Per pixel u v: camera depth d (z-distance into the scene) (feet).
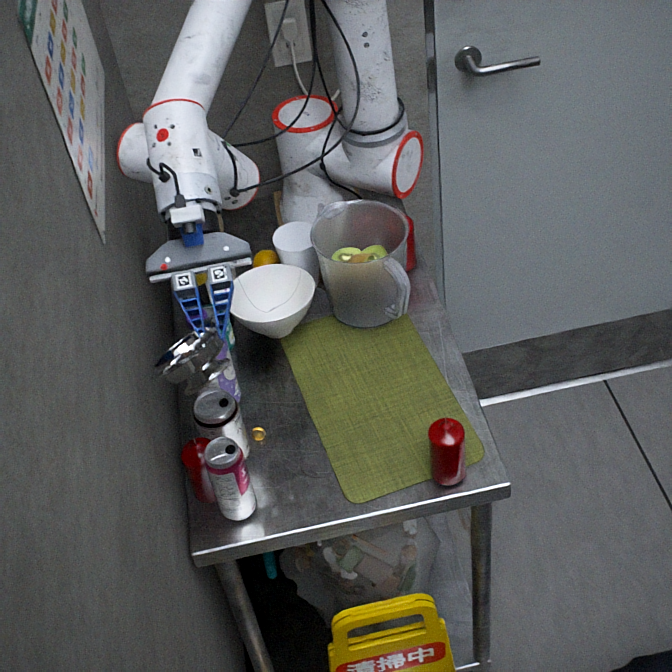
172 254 3.674
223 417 4.265
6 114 2.635
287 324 4.907
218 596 5.025
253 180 4.211
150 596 3.256
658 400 7.901
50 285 2.739
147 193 5.523
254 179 4.218
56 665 2.088
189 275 3.671
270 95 5.694
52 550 2.233
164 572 3.610
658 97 6.270
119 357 3.587
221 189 4.059
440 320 5.119
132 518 3.222
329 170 5.288
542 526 7.147
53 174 3.084
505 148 6.313
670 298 7.657
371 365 4.919
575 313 7.559
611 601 6.658
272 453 4.579
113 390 3.344
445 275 7.000
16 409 2.177
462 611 5.920
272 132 5.872
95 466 2.838
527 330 7.587
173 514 4.100
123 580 2.900
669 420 7.741
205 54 4.254
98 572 2.618
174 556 3.907
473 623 5.387
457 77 5.870
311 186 5.482
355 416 4.683
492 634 6.570
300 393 4.840
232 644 5.200
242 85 5.613
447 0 5.506
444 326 5.083
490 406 8.033
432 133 6.107
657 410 7.827
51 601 2.146
